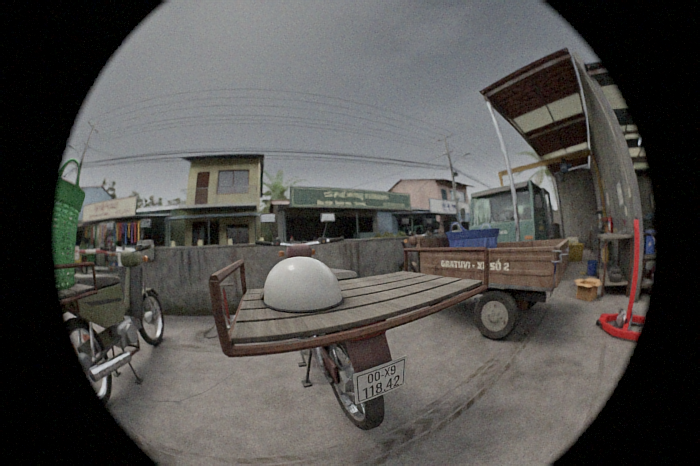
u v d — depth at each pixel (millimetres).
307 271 513
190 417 518
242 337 311
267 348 313
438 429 621
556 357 751
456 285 625
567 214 5330
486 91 2436
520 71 1648
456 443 485
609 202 1732
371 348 610
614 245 1529
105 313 457
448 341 1589
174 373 859
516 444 299
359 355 585
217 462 293
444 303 511
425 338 1737
